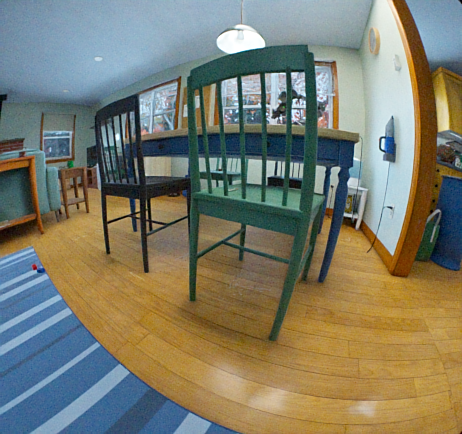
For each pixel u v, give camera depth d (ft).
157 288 2.585
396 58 1.982
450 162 2.984
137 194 2.727
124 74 8.350
